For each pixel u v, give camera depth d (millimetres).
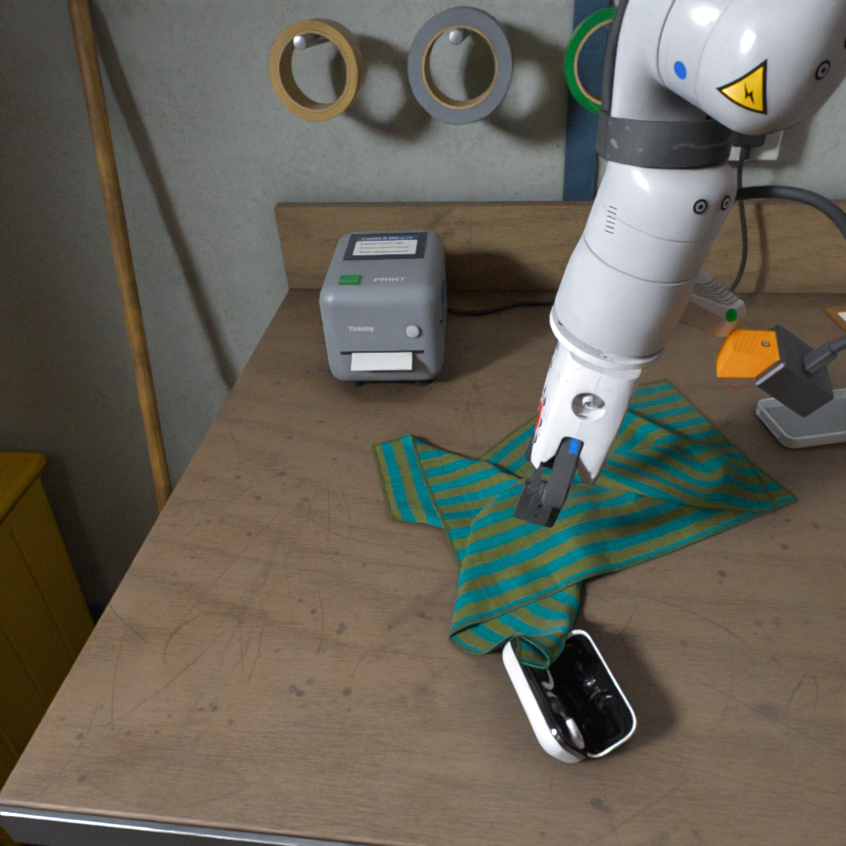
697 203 372
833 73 317
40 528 1316
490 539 637
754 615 574
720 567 613
